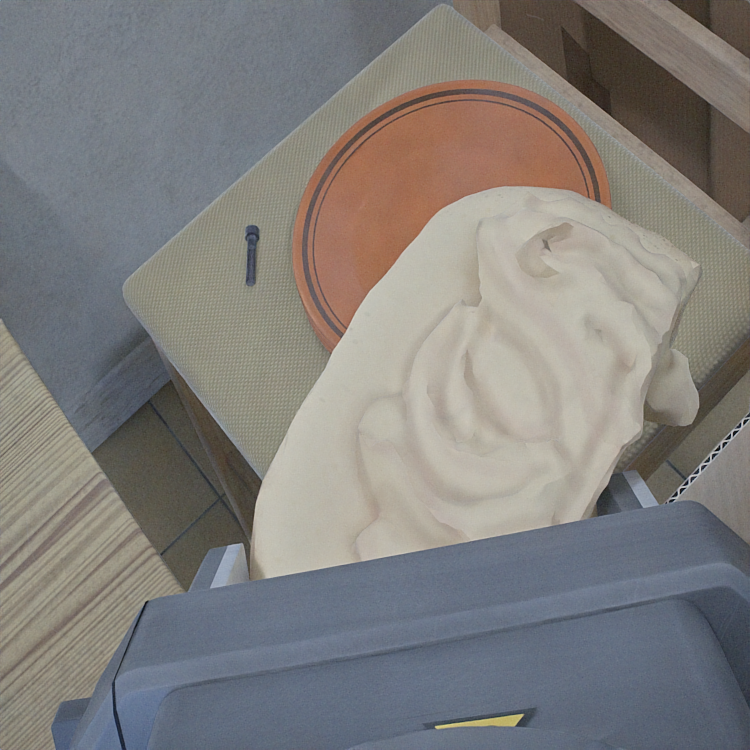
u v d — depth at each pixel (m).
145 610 0.206
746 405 1.472
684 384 0.270
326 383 0.283
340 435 0.277
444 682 0.174
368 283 1.033
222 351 1.065
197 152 1.521
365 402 0.280
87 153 1.415
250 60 1.503
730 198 1.544
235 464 1.279
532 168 1.055
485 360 0.273
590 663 0.171
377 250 1.048
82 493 0.669
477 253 0.295
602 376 0.255
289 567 0.267
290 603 0.198
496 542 0.204
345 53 1.598
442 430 0.264
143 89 1.423
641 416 0.251
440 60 1.175
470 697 0.170
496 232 0.279
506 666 0.175
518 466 0.254
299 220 1.065
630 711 0.159
